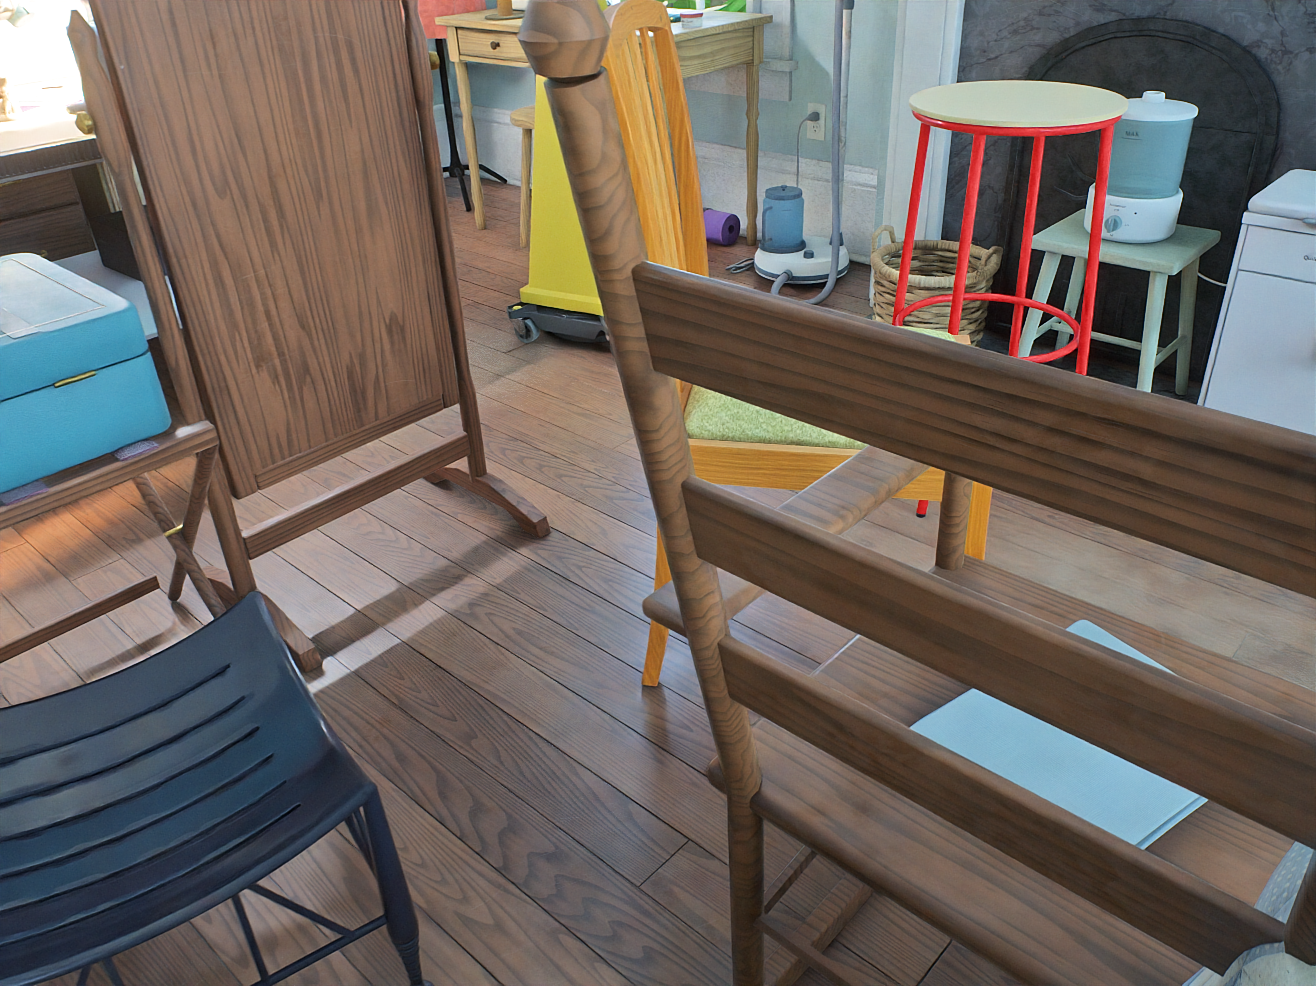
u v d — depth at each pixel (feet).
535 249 9.400
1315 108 7.213
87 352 4.400
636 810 4.860
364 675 5.765
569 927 4.334
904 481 3.301
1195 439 1.366
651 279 1.932
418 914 4.417
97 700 4.165
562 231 9.187
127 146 4.806
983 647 1.930
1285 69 7.240
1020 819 2.198
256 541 6.000
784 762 3.184
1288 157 7.439
